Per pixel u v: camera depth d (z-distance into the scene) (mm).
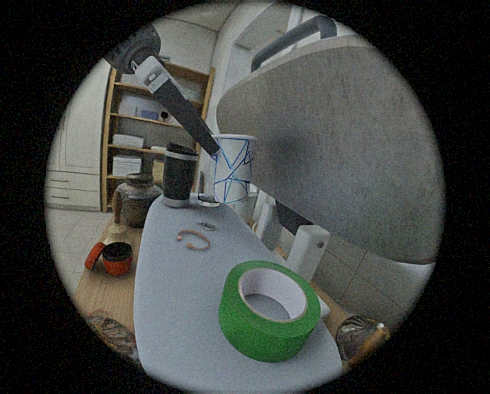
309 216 292
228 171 280
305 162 244
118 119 2124
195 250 309
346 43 122
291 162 275
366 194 173
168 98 228
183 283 232
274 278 235
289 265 381
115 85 1725
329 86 158
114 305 293
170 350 146
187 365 137
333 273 471
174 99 229
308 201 276
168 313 184
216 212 496
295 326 155
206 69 2353
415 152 114
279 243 698
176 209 454
